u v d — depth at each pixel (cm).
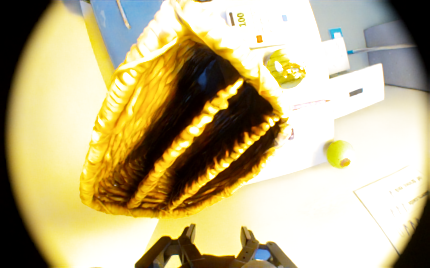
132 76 9.5
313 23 25.8
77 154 25.1
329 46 64.6
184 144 17.9
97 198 20.7
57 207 17.4
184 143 17.8
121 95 10.1
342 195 28.7
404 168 23.4
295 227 27.6
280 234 27.5
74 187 22.2
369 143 38.3
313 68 30.0
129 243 29.8
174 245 12.8
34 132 16.4
